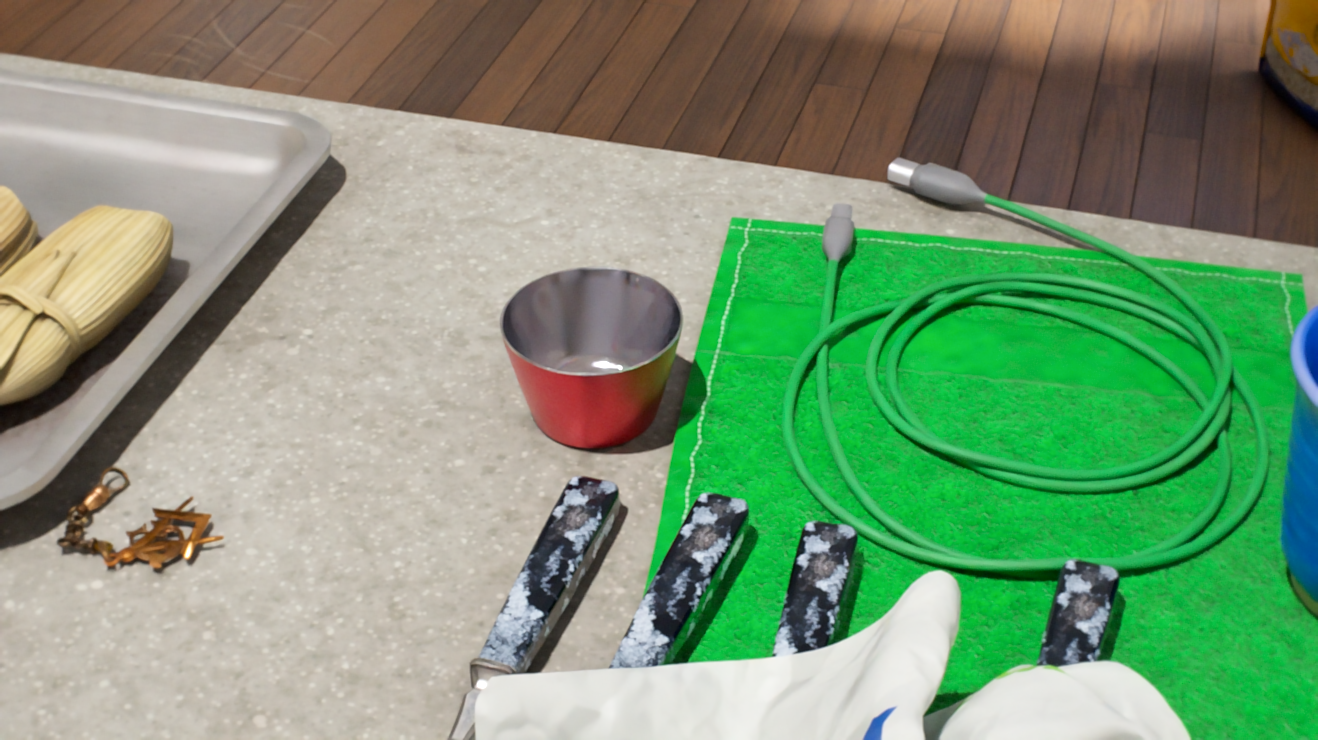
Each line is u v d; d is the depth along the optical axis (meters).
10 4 2.994
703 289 0.688
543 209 0.733
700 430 0.614
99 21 2.940
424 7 2.967
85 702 0.524
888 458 0.602
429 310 0.678
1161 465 0.598
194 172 0.755
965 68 2.785
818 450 0.605
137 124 0.766
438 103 2.711
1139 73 2.769
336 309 0.679
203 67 2.809
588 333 0.638
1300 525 0.523
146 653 0.539
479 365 0.651
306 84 2.762
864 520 0.578
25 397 0.618
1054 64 2.794
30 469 0.573
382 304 0.681
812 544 0.549
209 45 2.868
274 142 0.750
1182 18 2.916
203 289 0.652
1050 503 0.583
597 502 0.572
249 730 0.515
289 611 0.553
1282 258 0.701
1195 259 0.701
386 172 0.757
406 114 0.796
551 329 0.632
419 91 2.741
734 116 2.672
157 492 0.597
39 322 0.625
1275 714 0.511
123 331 0.666
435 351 0.658
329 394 0.638
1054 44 2.846
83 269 0.644
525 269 0.699
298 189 0.711
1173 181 2.519
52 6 2.986
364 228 0.723
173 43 2.875
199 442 0.618
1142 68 2.782
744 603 0.548
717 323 0.663
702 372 0.640
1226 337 0.654
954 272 0.688
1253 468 0.596
